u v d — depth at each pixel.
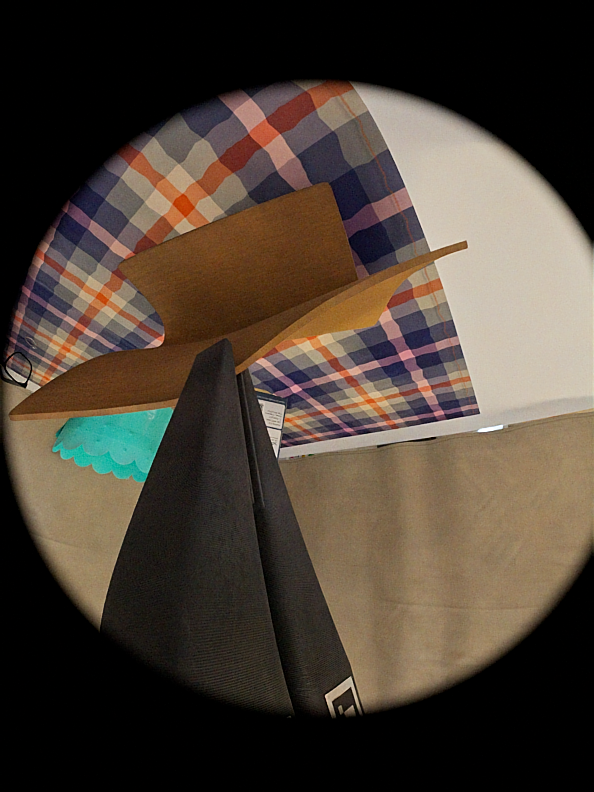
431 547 0.444
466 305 0.249
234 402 0.082
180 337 0.282
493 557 0.382
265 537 0.065
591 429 0.376
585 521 0.324
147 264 0.232
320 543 0.552
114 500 0.619
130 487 0.657
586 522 0.323
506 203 0.167
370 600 0.458
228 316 0.274
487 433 0.473
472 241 0.196
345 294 0.097
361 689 0.387
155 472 0.061
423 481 0.503
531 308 0.241
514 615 0.330
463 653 0.338
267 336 0.102
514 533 0.384
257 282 0.245
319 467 0.640
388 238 0.202
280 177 0.170
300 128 0.144
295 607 0.056
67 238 0.208
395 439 0.542
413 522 0.474
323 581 0.511
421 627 0.390
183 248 0.217
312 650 0.052
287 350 0.330
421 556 0.443
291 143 0.152
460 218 0.182
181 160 0.161
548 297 0.227
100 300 0.277
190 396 0.082
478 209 0.174
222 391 0.078
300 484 0.658
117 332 0.323
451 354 0.310
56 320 0.307
